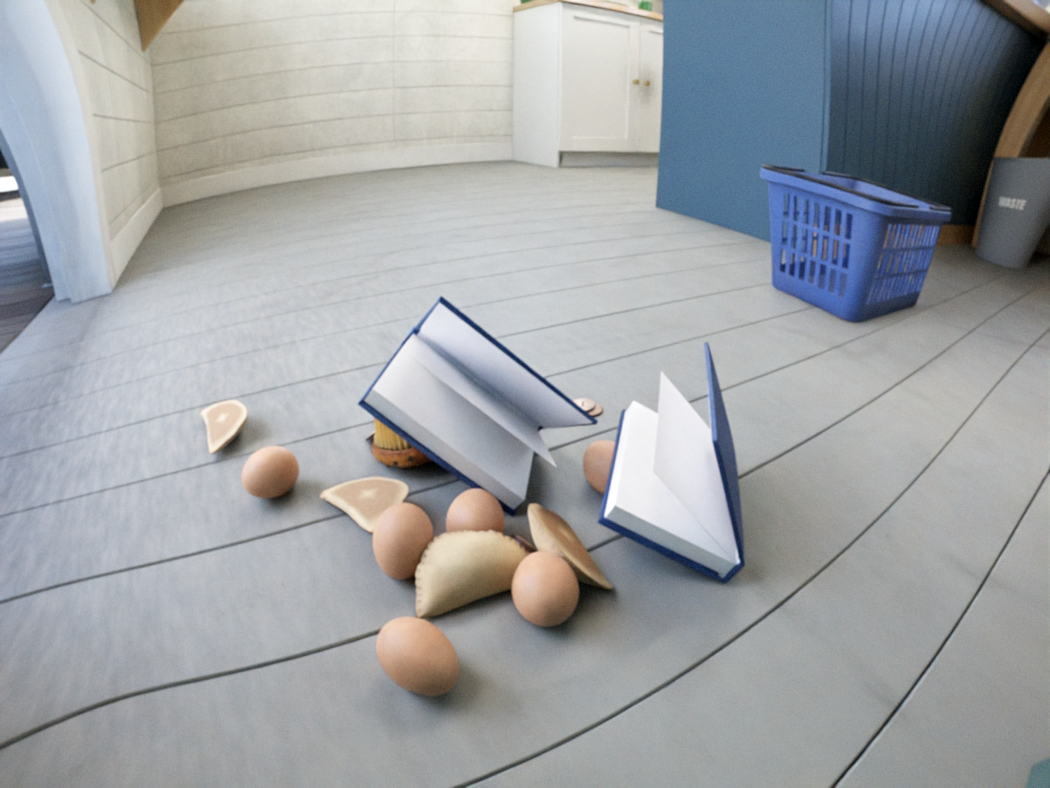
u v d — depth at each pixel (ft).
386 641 0.965
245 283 3.308
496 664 1.065
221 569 1.240
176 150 6.749
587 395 2.078
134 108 4.690
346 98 7.807
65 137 2.697
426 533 1.245
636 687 1.005
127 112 4.302
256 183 7.657
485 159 9.434
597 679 1.029
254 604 1.155
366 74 7.776
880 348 2.550
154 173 6.343
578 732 0.916
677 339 2.556
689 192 5.200
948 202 5.614
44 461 1.539
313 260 3.726
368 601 1.204
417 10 7.625
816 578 1.233
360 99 7.927
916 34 3.818
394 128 8.433
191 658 0.976
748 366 2.317
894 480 1.567
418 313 2.799
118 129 3.886
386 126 8.349
